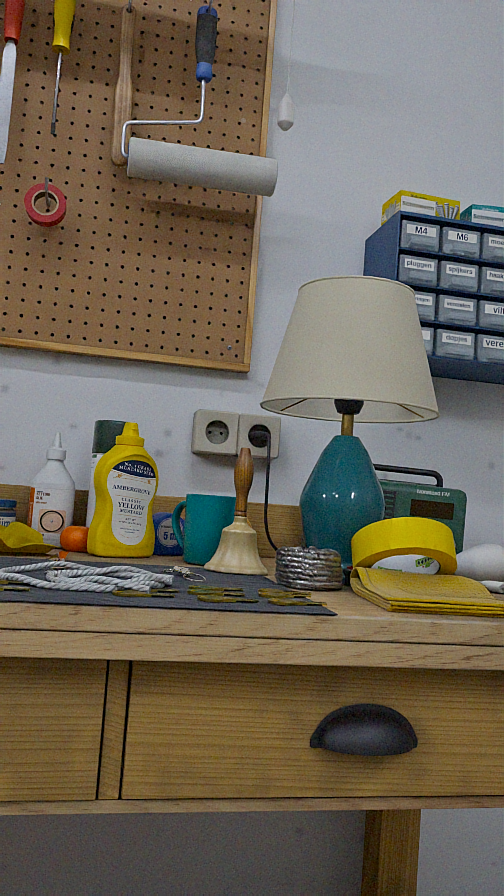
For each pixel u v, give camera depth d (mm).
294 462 1282
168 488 1234
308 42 1325
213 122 1257
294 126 1312
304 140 1314
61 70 1208
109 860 1185
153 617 609
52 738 625
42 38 1204
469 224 1207
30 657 590
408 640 655
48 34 1206
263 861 1237
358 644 646
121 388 1226
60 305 1189
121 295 1210
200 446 1204
